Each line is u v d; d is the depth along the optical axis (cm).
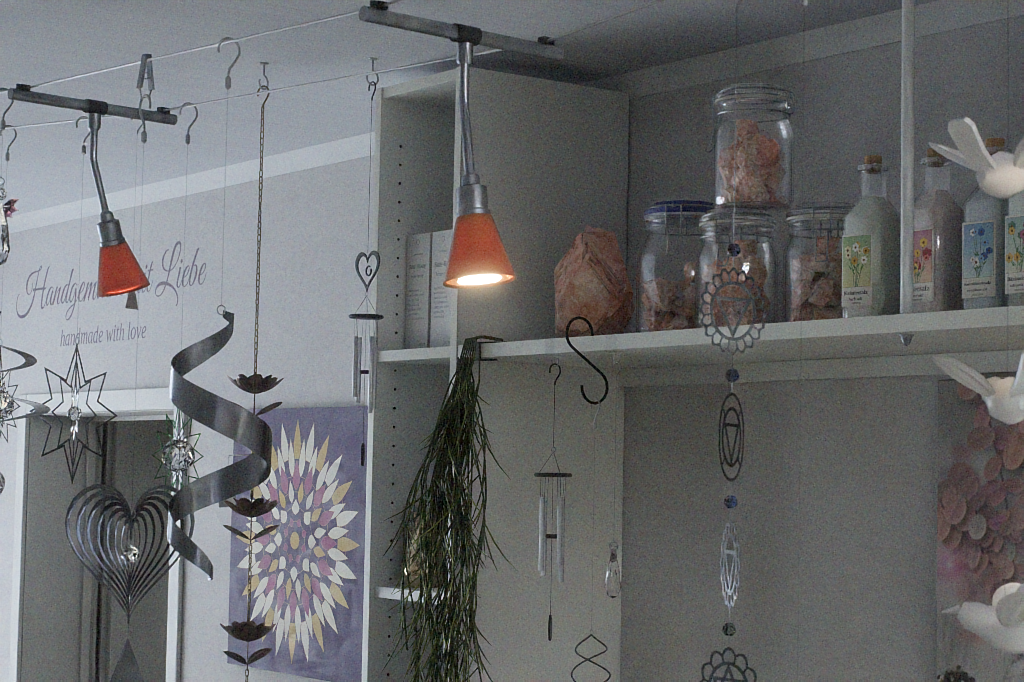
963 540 275.7
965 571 275.1
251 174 449.8
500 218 327.1
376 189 342.6
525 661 326.2
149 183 486.1
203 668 456.4
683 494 328.0
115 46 328.6
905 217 249.0
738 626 315.7
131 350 495.5
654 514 333.5
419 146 347.3
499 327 326.0
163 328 482.1
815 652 301.9
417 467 344.2
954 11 285.5
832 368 299.7
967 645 274.1
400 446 342.3
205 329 464.8
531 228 330.7
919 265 254.0
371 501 338.4
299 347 429.9
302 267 430.8
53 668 543.7
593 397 336.9
